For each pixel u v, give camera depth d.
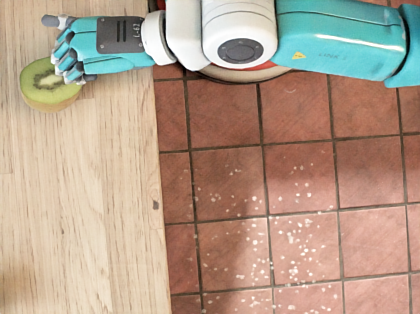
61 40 0.631
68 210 0.722
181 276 1.636
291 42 0.577
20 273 0.720
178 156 1.635
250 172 1.641
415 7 0.617
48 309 0.721
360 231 1.651
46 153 0.721
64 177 0.721
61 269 0.722
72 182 0.722
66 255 0.722
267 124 1.642
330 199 1.648
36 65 0.692
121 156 0.723
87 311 0.723
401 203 1.656
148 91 0.724
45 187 0.721
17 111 0.719
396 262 1.654
